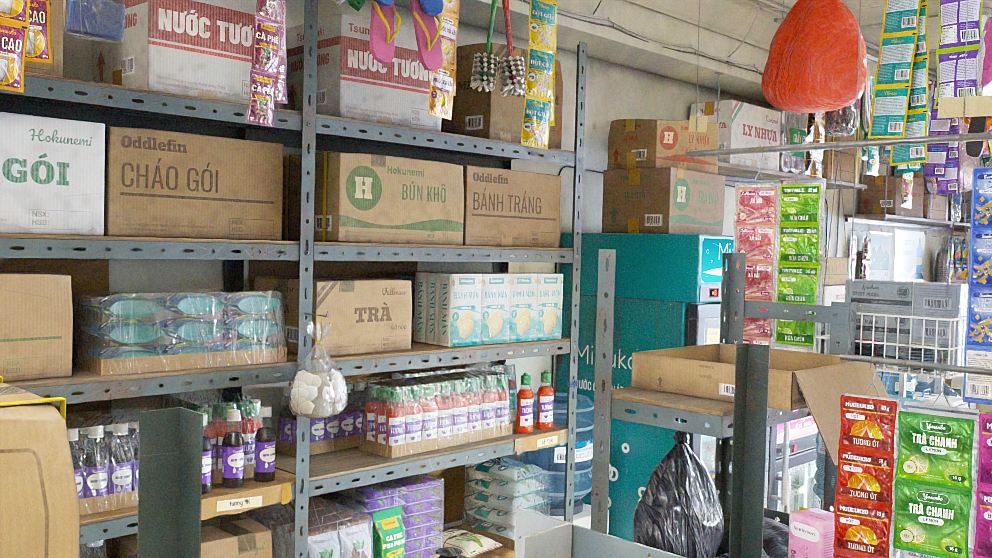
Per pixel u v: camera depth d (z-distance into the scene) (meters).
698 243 3.114
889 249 5.873
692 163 3.458
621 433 3.344
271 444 2.282
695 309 3.123
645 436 3.271
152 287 2.398
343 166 2.405
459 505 3.229
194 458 0.795
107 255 1.939
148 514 0.796
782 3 3.853
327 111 2.435
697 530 1.802
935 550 1.348
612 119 3.761
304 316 2.296
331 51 2.417
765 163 4.220
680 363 1.792
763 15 3.908
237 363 2.197
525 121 2.593
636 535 1.803
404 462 2.556
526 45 3.375
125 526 1.992
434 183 2.629
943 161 3.728
